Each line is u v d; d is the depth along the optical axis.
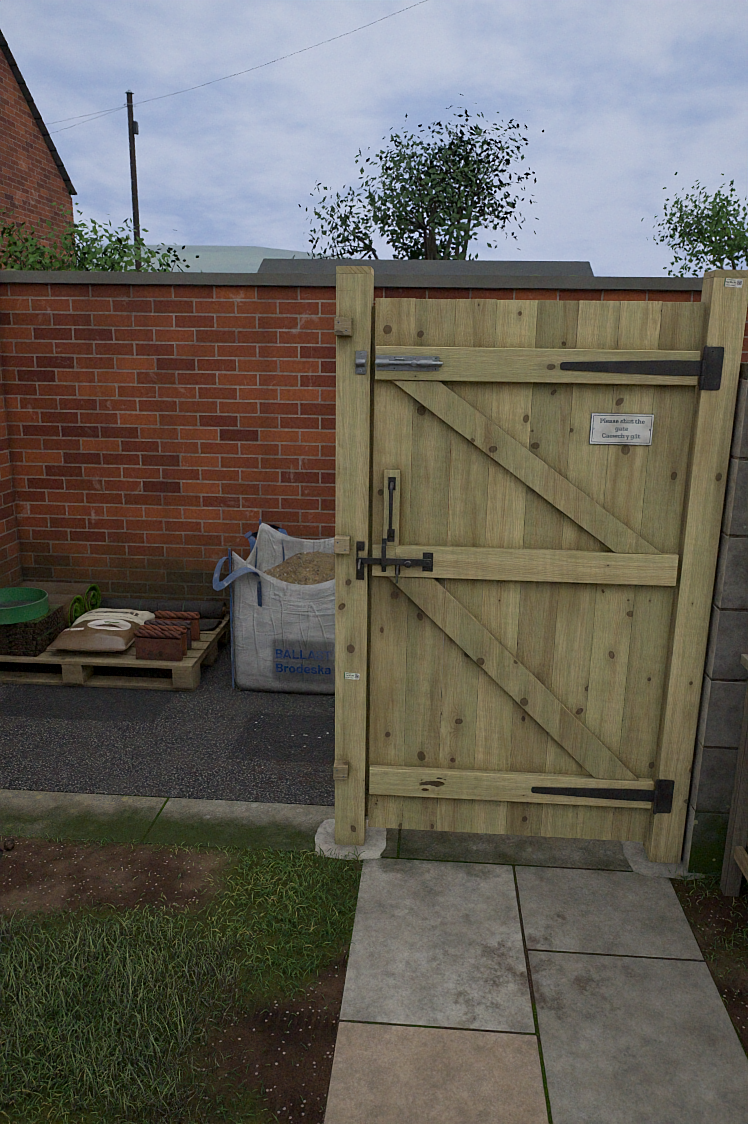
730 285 2.286
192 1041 2.001
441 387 2.416
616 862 2.745
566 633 2.596
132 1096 1.839
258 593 3.909
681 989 2.201
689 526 2.458
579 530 2.513
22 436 4.651
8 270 4.407
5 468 4.627
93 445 4.634
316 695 4.021
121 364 4.512
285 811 3.013
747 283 2.282
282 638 3.935
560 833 2.768
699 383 2.381
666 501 2.472
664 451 2.437
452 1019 2.092
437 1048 2.003
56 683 4.083
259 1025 2.065
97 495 4.704
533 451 2.464
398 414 2.466
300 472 4.587
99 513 4.730
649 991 2.192
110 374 4.530
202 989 2.179
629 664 2.606
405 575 2.558
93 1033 2.021
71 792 3.124
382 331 2.411
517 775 2.700
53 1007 2.040
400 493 2.524
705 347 2.319
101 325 4.468
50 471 4.689
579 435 2.443
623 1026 2.077
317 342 4.408
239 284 4.339
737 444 2.367
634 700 2.634
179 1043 1.988
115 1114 1.820
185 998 2.134
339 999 2.152
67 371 4.543
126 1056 1.928
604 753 2.662
